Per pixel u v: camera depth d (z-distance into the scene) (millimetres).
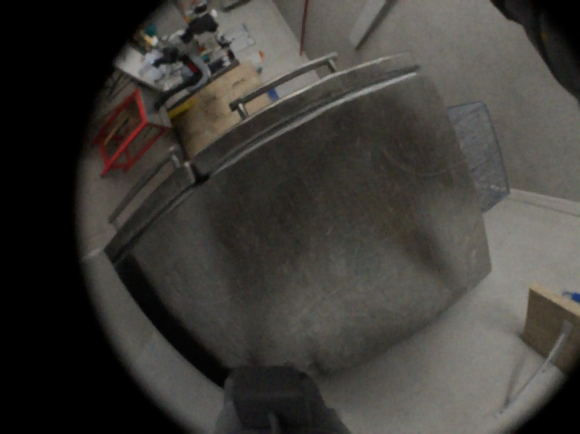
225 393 93
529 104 621
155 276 357
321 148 406
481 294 595
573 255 431
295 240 425
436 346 520
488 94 815
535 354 299
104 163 881
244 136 369
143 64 781
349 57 1855
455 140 468
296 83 3043
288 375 79
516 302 476
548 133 599
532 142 713
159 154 1856
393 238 472
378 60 398
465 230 518
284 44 2843
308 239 430
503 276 596
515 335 389
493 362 365
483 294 590
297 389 66
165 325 377
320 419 70
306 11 1755
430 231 491
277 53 2855
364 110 411
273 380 72
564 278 403
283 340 459
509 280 564
